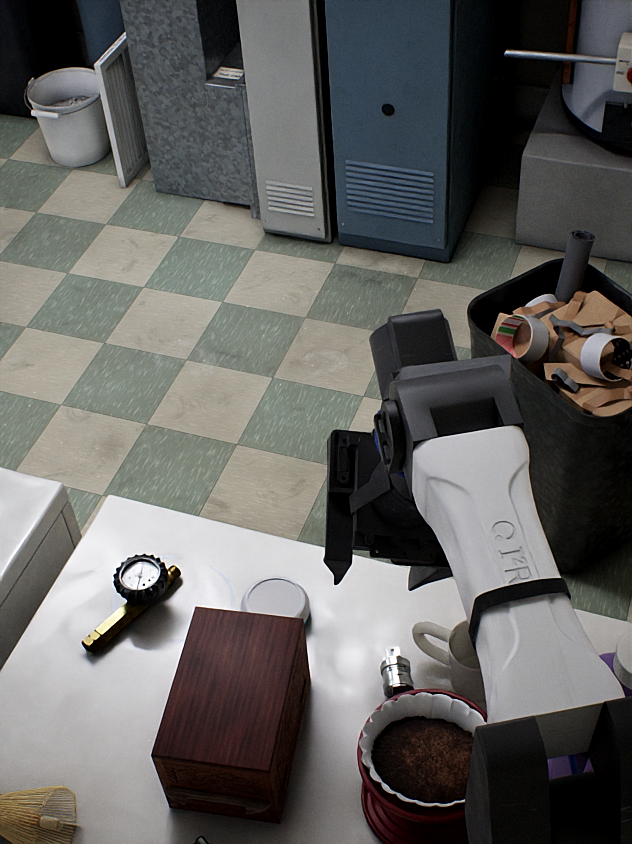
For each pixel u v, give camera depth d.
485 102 2.989
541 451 2.082
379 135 2.742
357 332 2.820
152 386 2.733
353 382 2.700
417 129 2.693
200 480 2.517
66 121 3.275
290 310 2.893
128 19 2.893
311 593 1.164
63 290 3.006
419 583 0.894
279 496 2.471
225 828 0.996
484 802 0.541
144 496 2.495
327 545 0.837
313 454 2.550
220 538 1.220
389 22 2.516
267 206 3.024
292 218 3.024
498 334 2.060
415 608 1.143
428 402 0.665
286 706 0.974
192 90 2.987
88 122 3.305
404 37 2.530
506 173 3.250
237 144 3.041
